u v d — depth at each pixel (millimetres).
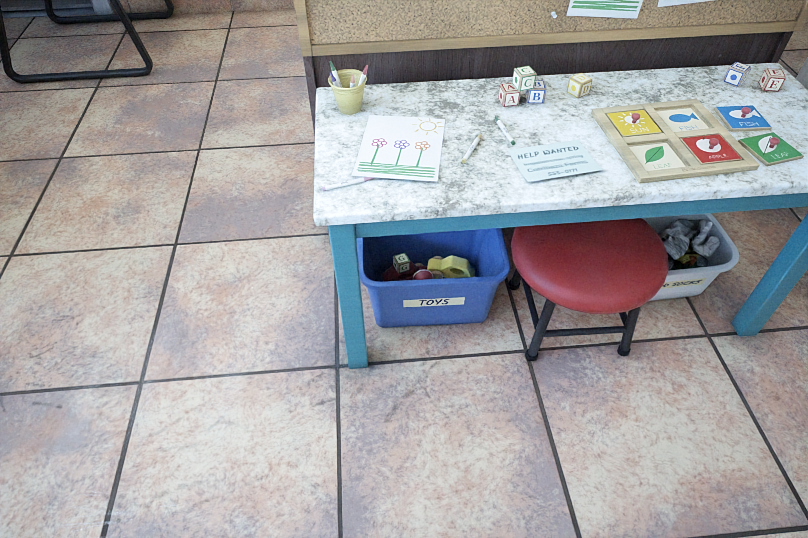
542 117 1113
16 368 1316
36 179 1782
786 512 1088
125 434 1205
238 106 2056
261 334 1376
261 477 1140
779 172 993
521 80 1094
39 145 1904
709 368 1304
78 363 1324
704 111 1101
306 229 1622
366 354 1270
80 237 1606
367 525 1077
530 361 1322
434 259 1456
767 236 1590
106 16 2509
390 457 1166
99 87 2154
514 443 1185
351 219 937
